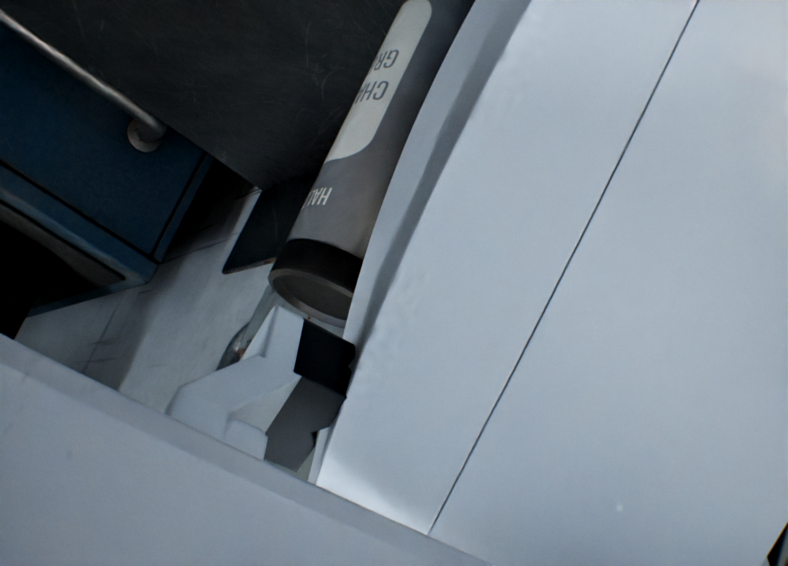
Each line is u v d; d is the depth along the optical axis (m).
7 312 1.039
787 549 0.373
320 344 0.165
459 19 0.492
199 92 0.854
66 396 0.114
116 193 1.046
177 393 0.136
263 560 0.111
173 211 1.082
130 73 0.870
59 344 1.481
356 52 0.713
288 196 0.917
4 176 0.978
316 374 0.158
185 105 0.885
